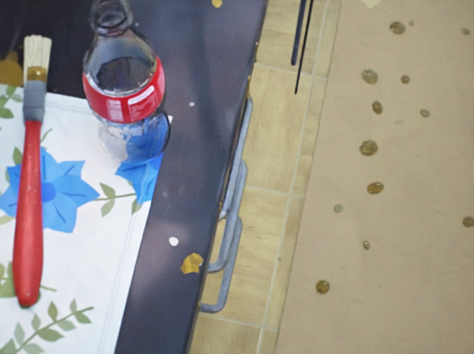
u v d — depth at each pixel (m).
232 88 0.681
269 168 1.627
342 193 1.608
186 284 0.627
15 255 0.616
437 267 1.563
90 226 0.638
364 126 1.655
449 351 1.510
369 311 1.533
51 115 0.668
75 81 0.681
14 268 0.614
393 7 1.748
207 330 1.521
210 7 0.706
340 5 1.752
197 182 0.654
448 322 1.528
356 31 1.727
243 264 1.563
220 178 0.655
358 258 1.566
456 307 1.538
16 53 0.689
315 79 1.693
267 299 1.542
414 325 1.525
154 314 0.619
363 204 1.602
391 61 1.705
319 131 1.650
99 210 0.643
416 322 1.527
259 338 1.518
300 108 1.671
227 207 0.770
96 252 0.632
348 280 1.552
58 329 0.611
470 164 1.633
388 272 1.558
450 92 1.685
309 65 1.703
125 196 0.647
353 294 1.543
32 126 0.650
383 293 1.545
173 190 0.651
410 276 1.556
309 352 1.506
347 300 1.540
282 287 1.550
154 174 0.653
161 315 0.619
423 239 1.581
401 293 1.545
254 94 1.679
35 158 0.643
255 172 1.624
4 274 0.624
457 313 1.534
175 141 0.665
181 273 0.630
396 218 1.594
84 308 0.617
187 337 0.615
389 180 1.619
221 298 1.092
